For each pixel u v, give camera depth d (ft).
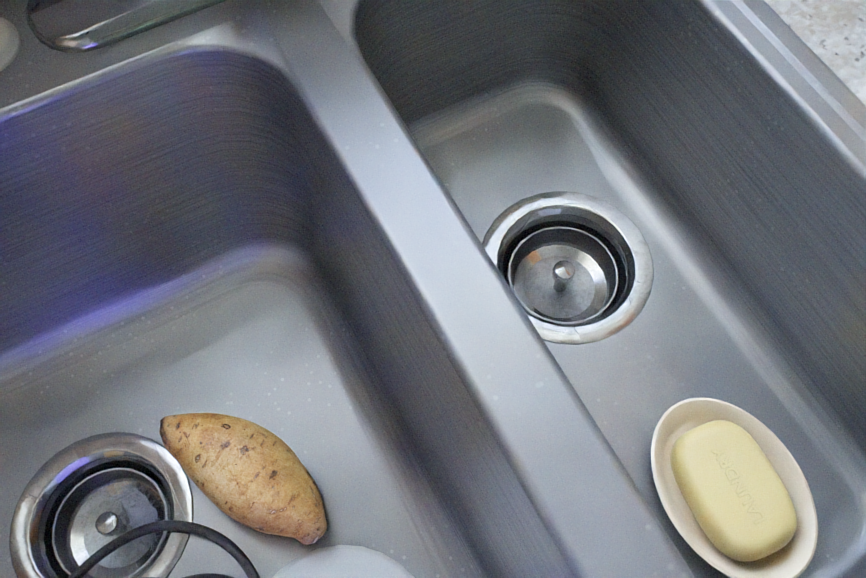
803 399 1.588
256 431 1.607
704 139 1.570
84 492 1.774
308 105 1.332
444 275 1.185
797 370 1.597
